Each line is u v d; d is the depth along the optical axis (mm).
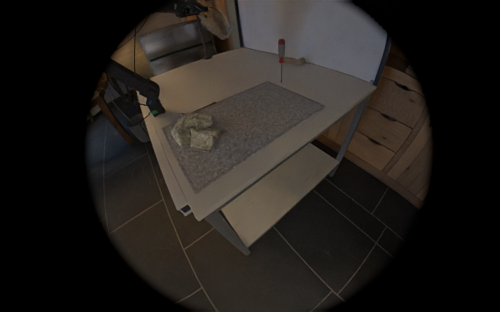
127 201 1262
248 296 783
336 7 621
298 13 801
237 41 1769
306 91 677
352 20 611
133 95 2923
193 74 967
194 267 904
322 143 1557
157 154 484
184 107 672
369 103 988
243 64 1003
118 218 1147
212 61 1130
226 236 525
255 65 968
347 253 887
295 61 908
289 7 816
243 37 1296
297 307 718
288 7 820
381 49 585
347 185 1215
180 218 1140
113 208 1214
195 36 1649
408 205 1024
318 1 672
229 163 425
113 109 2647
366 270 795
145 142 1818
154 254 958
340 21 654
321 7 683
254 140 480
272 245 973
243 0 1046
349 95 632
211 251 970
